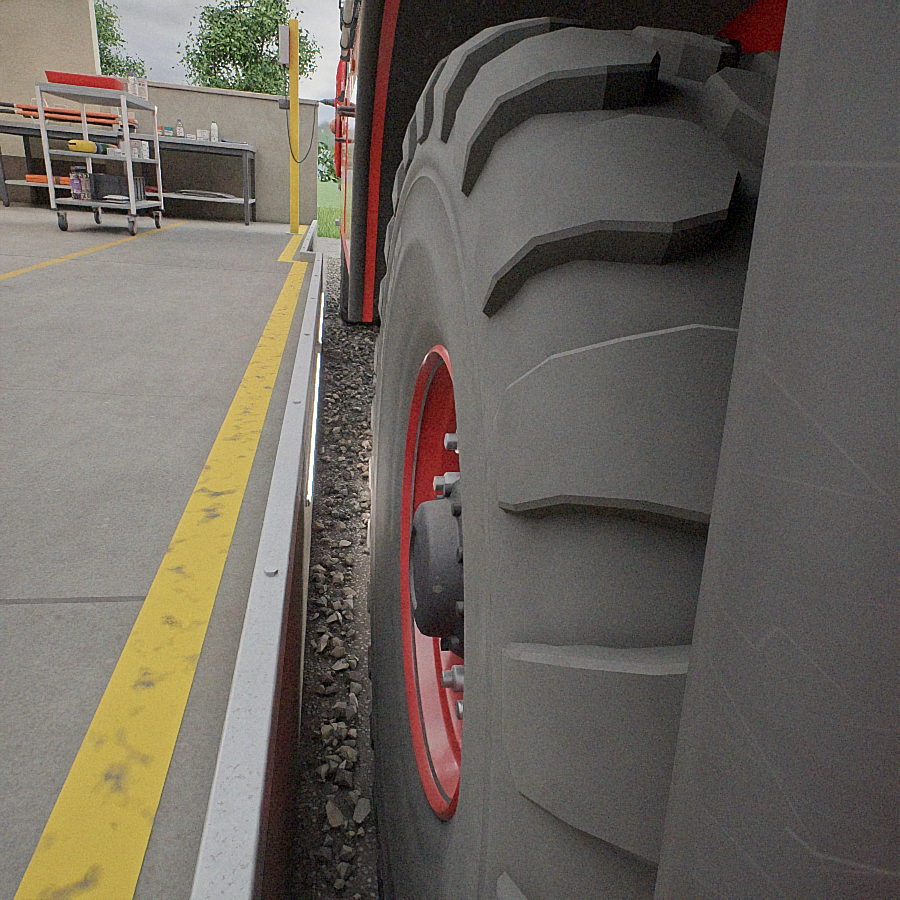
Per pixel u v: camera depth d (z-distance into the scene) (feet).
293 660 2.988
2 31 19.003
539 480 0.929
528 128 1.270
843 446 0.172
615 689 0.823
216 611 2.504
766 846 0.199
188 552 2.862
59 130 18.193
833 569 0.177
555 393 0.929
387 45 3.171
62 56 19.470
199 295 8.568
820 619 0.181
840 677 0.177
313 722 4.122
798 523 0.184
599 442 0.883
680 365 0.883
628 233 0.988
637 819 0.805
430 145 1.907
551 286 1.061
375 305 4.316
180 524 3.079
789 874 0.194
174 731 1.954
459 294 1.489
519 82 1.269
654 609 0.880
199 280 9.687
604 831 0.821
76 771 1.798
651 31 1.515
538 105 1.269
